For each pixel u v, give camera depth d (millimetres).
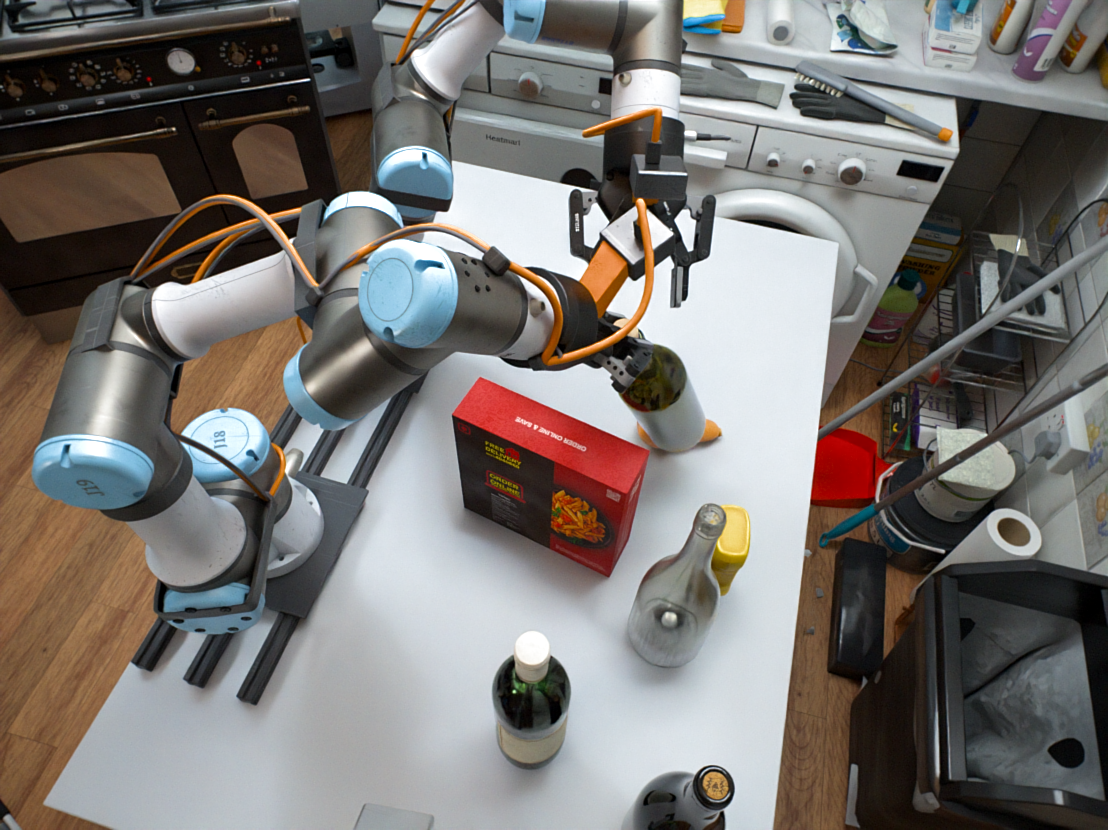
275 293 587
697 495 1057
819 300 1278
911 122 1462
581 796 836
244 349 2217
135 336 600
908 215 1599
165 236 618
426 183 772
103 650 1711
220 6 1668
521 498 933
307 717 874
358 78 2754
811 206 1615
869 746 1499
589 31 681
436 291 446
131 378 581
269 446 829
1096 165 1681
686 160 1592
